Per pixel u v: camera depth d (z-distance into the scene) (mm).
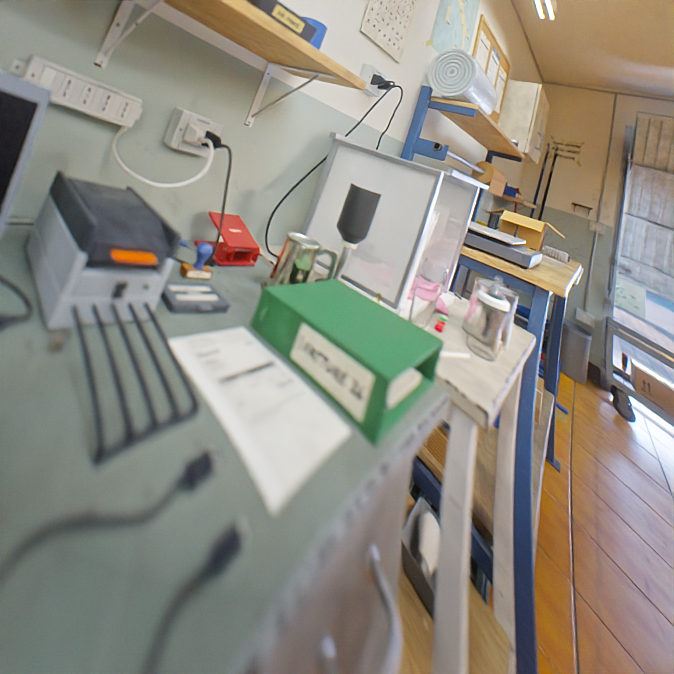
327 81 958
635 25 2287
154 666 217
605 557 1351
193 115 813
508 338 787
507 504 843
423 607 764
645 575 1378
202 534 268
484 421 530
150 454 300
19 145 429
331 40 1180
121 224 467
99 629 223
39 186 620
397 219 890
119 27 715
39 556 236
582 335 2585
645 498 1737
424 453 1046
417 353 500
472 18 2036
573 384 2460
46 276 427
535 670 822
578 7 2386
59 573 233
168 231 507
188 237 857
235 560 264
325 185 1061
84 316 404
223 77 907
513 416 882
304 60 813
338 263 845
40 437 285
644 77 2903
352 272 895
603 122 3303
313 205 1047
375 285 845
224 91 912
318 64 800
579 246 3017
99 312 403
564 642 1063
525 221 1772
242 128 958
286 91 1059
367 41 1318
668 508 1761
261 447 340
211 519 277
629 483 1772
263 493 305
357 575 396
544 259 1514
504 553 827
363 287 853
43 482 264
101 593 232
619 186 3020
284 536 286
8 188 410
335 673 342
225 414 361
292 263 715
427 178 891
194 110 855
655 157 2979
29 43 602
